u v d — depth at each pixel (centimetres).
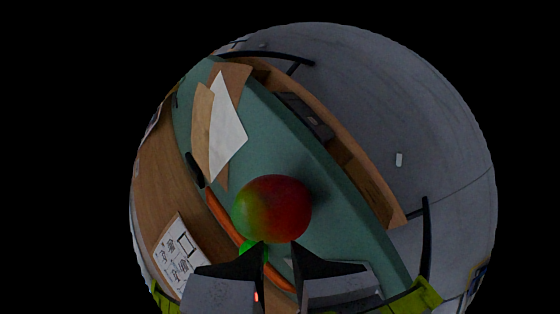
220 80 13.3
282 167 17.6
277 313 59.1
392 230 106.2
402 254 112.1
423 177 72.5
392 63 40.1
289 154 15.9
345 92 69.4
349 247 19.0
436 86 32.2
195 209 54.3
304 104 69.8
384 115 66.5
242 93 13.8
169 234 37.7
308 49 55.1
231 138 19.6
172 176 48.7
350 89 66.6
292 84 66.7
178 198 49.3
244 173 23.1
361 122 76.7
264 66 62.7
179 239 39.8
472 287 49.3
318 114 72.3
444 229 77.2
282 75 64.6
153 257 29.6
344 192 15.4
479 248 52.8
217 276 5.9
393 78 48.0
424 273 39.8
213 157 26.8
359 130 80.5
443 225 76.6
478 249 54.1
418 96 46.6
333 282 6.6
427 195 76.1
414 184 78.6
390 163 81.3
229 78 12.7
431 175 68.3
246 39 46.6
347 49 46.0
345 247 19.5
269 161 18.2
